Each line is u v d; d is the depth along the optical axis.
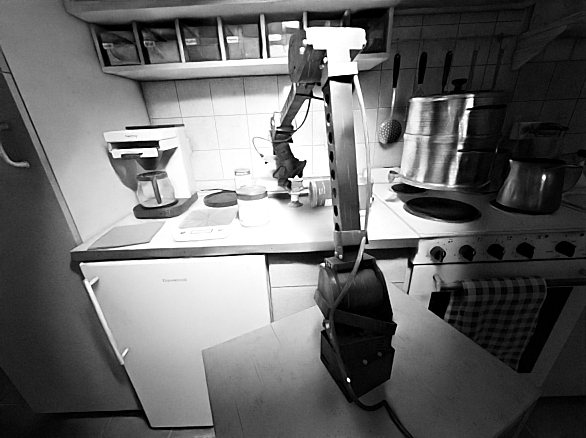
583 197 0.917
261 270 0.724
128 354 0.857
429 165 0.722
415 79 1.067
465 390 0.380
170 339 0.831
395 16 0.980
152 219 0.901
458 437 0.326
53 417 1.122
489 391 0.377
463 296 0.748
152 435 1.041
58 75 0.690
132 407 1.033
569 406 1.073
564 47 1.032
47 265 0.757
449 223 0.760
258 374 0.418
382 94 1.089
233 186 1.241
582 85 1.079
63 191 0.690
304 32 0.334
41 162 0.636
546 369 0.923
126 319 0.795
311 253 0.745
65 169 0.699
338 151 0.348
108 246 0.703
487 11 0.978
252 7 0.746
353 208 0.360
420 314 0.525
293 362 0.436
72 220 0.717
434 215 0.792
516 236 0.710
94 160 0.804
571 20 0.820
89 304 0.818
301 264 0.761
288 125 0.769
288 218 0.853
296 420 0.353
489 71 1.056
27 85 0.607
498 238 0.712
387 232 0.721
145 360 0.870
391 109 1.056
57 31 0.693
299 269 0.768
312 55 0.345
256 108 1.109
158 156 0.860
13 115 0.591
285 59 0.842
